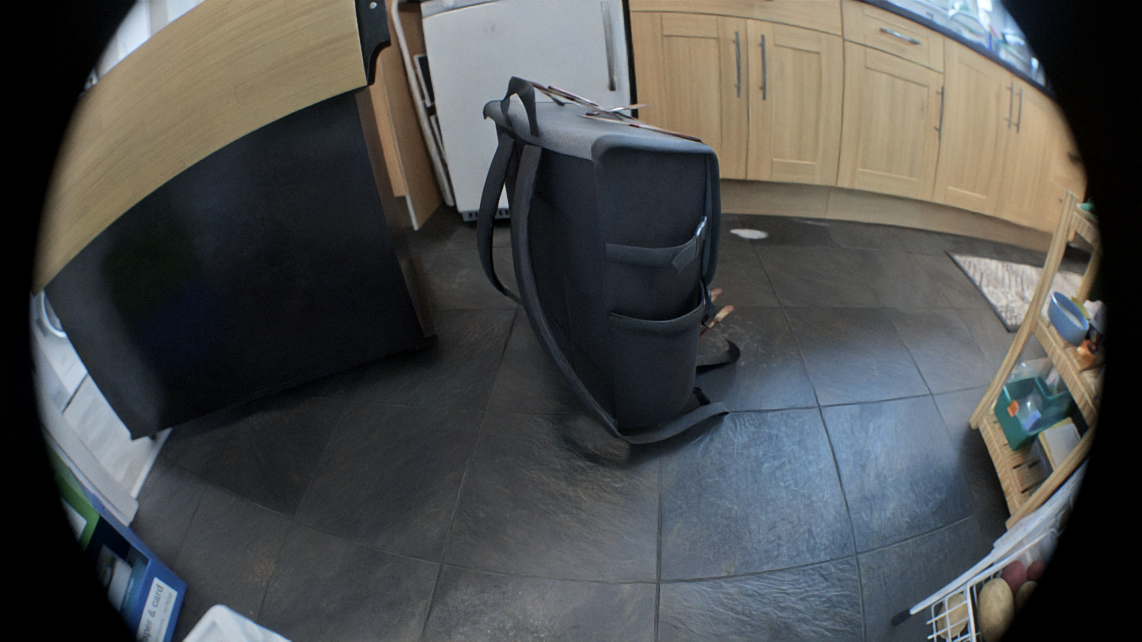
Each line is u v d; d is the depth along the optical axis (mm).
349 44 507
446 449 768
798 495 604
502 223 1516
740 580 510
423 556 591
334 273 753
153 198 480
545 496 676
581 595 530
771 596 476
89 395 936
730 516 602
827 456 651
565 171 536
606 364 663
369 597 522
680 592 514
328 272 746
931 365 758
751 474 657
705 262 649
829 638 387
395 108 1311
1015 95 711
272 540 587
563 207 581
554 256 679
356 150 646
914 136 1040
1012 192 990
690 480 669
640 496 658
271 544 579
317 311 778
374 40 570
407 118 1407
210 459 734
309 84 517
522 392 870
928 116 967
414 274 1114
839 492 587
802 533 547
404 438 793
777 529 565
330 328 810
